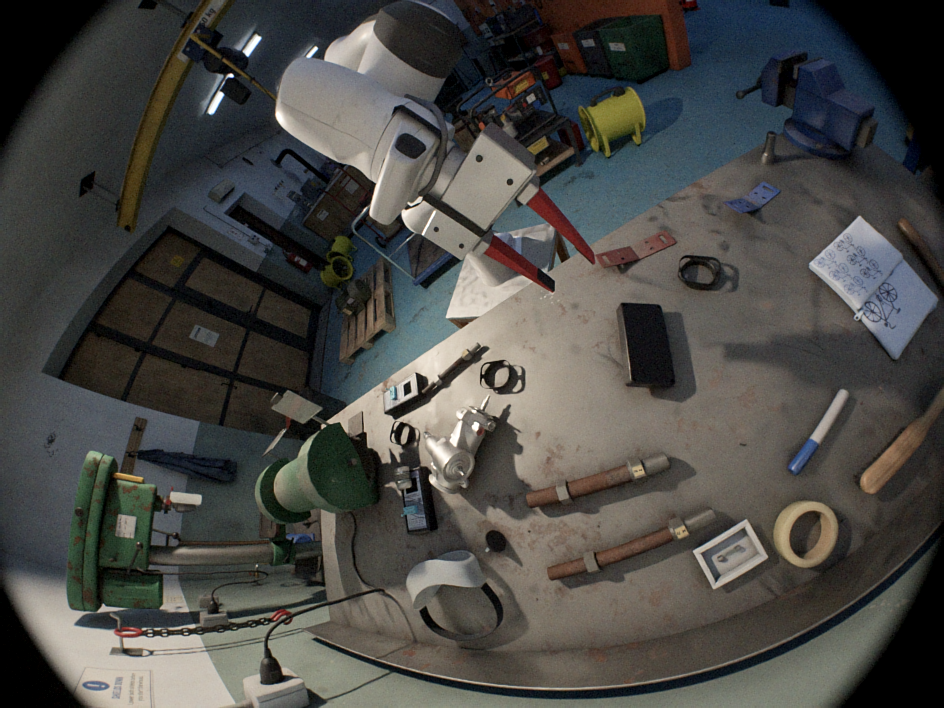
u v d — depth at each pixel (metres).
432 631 0.371
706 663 0.121
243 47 1.366
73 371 1.000
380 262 2.851
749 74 0.895
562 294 0.469
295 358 3.261
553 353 0.440
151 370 1.665
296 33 1.981
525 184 0.208
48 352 0.707
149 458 1.156
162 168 1.720
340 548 0.591
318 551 0.907
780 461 0.196
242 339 2.688
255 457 1.967
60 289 0.830
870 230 0.127
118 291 1.514
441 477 0.417
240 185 3.098
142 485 0.495
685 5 0.729
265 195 3.537
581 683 0.176
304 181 4.787
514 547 0.360
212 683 0.186
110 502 0.382
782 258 0.243
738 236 0.294
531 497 0.351
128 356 1.497
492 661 0.272
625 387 0.350
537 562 0.332
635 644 0.208
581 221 1.533
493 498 0.411
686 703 0.101
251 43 1.390
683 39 1.084
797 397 0.201
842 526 0.115
